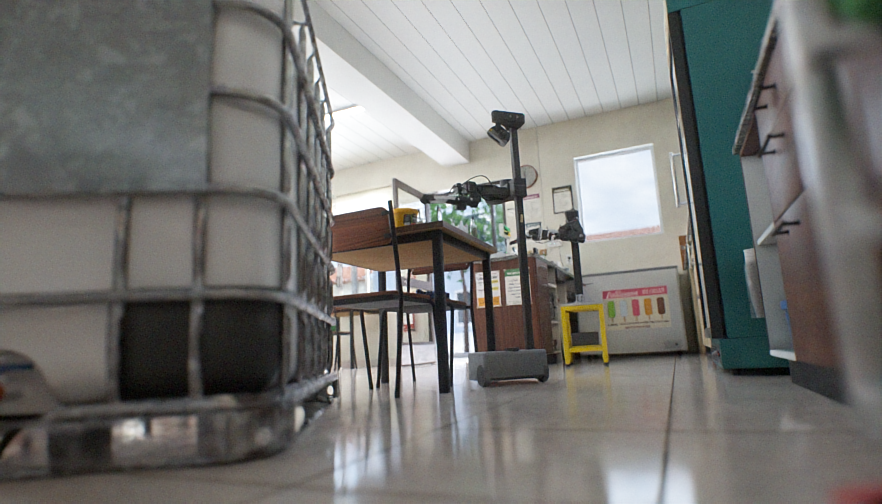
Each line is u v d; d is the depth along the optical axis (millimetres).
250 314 1030
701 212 2349
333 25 4073
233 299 991
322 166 1911
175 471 902
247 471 873
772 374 2172
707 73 2420
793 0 395
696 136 2413
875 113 724
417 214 2464
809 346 1255
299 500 682
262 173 1105
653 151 5828
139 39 1031
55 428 1638
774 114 1316
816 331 1175
